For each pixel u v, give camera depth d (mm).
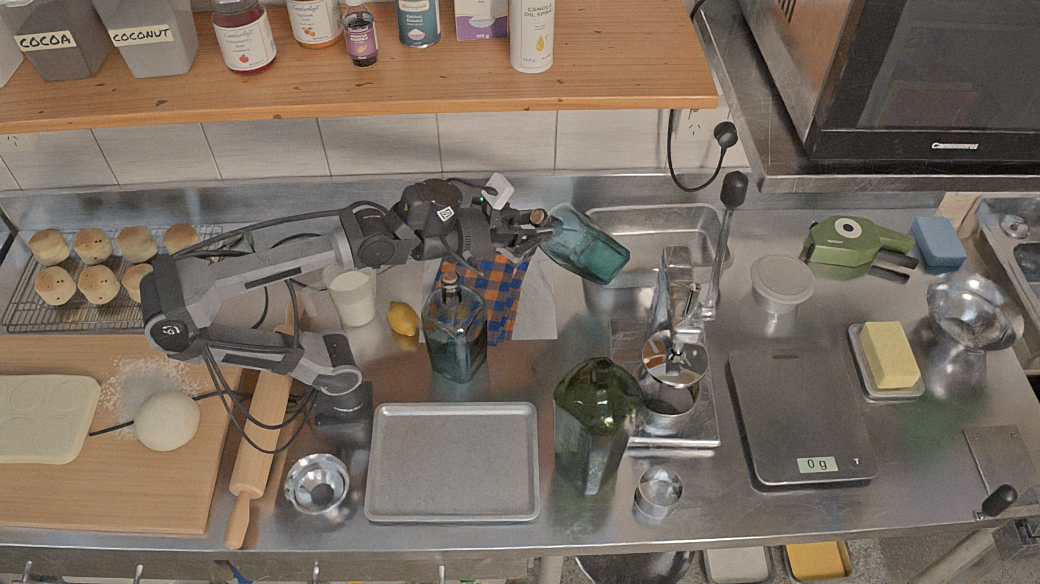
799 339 1289
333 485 1120
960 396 1207
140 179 1418
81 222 1471
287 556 1072
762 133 931
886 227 1462
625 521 1084
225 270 900
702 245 1430
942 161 899
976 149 863
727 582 1659
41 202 1423
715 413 1169
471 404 1197
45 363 1246
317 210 1468
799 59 890
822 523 1074
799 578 1668
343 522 1086
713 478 1125
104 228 1481
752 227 1463
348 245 930
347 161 1403
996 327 1267
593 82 1001
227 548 1059
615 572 1700
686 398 1182
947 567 1376
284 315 1333
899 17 725
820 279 1376
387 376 1249
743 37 1075
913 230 1448
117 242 1370
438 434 1177
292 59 1047
